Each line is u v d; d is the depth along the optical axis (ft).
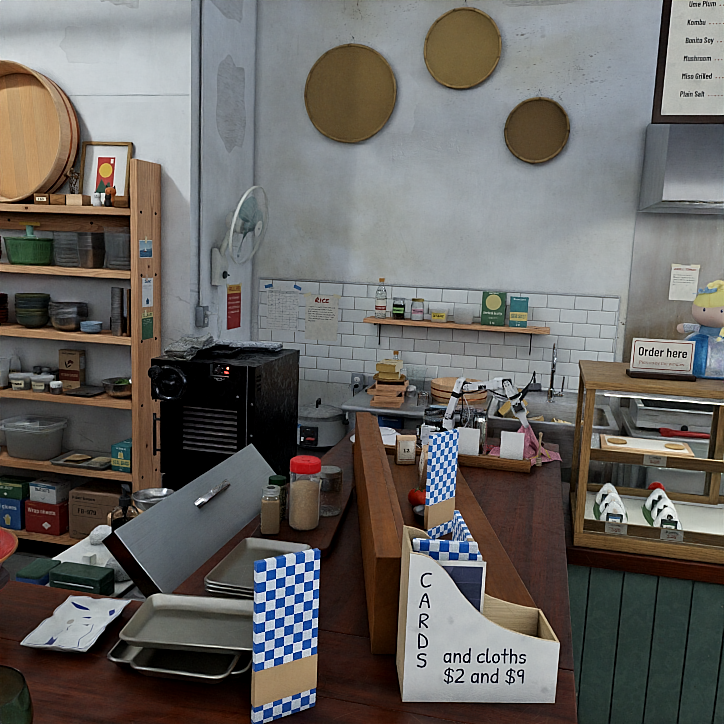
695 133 10.518
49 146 12.731
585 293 13.857
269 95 14.712
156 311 12.681
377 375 13.637
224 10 13.141
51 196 12.188
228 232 13.336
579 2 13.186
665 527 7.026
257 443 8.200
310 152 14.682
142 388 12.422
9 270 12.544
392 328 14.781
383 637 4.118
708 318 7.120
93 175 12.653
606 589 7.088
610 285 13.735
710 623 6.908
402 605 3.836
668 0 7.520
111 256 12.918
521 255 14.027
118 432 13.378
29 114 12.757
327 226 14.813
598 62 13.252
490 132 13.845
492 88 13.727
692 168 10.590
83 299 13.163
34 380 13.375
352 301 14.893
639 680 7.137
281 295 15.204
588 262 13.767
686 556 6.771
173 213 12.539
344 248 14.796
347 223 14.711
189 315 12.734
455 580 3.645
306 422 13.970
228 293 14.224
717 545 6.777
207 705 3.618
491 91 13.739
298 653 3.543
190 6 11.968
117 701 3.619
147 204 12.135
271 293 15.248
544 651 3.703
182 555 5.323
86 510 12.911
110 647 4.093
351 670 3.968
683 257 13.361
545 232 13.869
